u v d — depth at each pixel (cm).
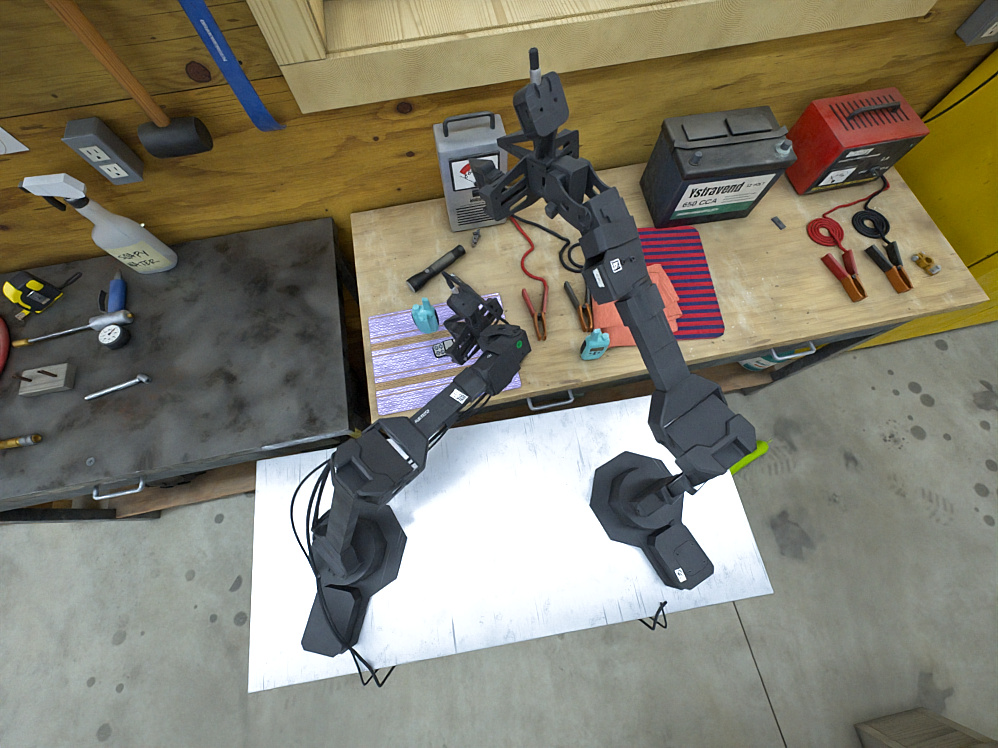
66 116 71.6
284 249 100.7
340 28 72.1
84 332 93.5
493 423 93.4
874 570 152.6
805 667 142.4
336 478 52.5
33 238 93.5
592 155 104.3
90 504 165.2
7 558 158.7
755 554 83.1
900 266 93.7
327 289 96.5
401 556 83.1
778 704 138.9
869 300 93.3
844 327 91.0
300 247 100.8
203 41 61.3
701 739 135.9
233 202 95.4
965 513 159.0
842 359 182.0
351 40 70.9
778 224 100.4
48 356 91.5
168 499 146.1
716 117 88.7
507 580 82.1
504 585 81.8
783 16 79.2
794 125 100.6
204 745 137.4
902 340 184.8
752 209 98.9
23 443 82.8
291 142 84.5
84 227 93.5
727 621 147.6
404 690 141.9
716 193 91.2
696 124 87.0
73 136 70.4
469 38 71.5
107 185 85.1
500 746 136.1
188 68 68.6
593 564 82.9
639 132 100.5
